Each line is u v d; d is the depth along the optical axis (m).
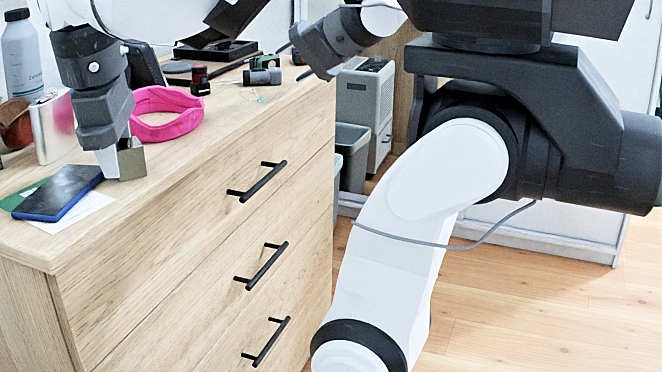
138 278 0.757
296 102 1.175
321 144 1.362
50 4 0.512
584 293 1.947
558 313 1.848
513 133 0.562
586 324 1.788
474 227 2.238
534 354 1.667
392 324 0.739
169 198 0.801
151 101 0.991
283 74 1.234
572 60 0.531
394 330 0.742
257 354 1.206
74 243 0.605
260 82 1.144
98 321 0.683
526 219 2.185
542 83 0.527
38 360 0.700
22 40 0.857
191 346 0.927
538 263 2.130
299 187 1.276
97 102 0.646
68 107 0.821
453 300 1.925
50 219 0.631
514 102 0.578
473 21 0.507
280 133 1.128
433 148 0.576
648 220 2.447
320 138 1.348
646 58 1.763
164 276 0.819
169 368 0.867
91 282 0.661
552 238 2.142
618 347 1.672
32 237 0.605
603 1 0.445
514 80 0.537
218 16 0.400
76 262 0.629
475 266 2.113
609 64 1.825
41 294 0.622
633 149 0.528
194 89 1.078
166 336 0.847
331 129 1.411
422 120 0.625
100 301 0.682
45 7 0.514
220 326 1.019
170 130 0.866
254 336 1.176
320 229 1.464
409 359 0.759
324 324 0.784
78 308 0.642
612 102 0.553
